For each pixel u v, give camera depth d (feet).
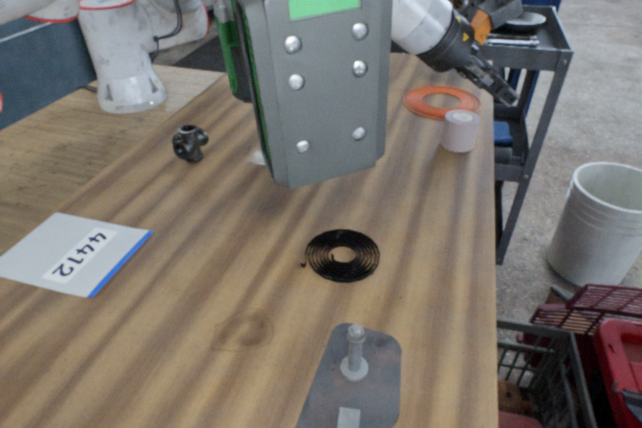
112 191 2.156
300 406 1.282
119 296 1.624
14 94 5.068
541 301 5.127
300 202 2.060
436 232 1.877
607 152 7.716
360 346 1.260
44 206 2.308
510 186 6.955
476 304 1.567
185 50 12.428
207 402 1.296
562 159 7.560
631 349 3.283
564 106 9.191
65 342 1.469
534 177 7.143
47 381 1.358
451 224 1.917
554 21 4.402
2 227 2.177
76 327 1.517
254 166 2.315
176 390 1.327
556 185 6.956
